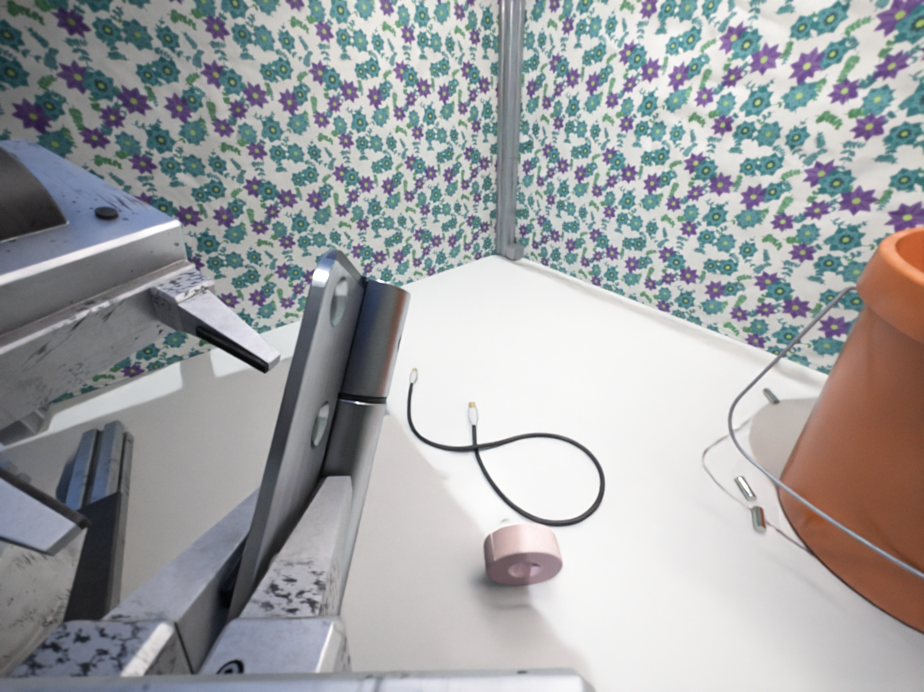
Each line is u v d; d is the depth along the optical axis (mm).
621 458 441
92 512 369
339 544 75
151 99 503
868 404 270
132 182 528
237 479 446
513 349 643
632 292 764
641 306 745
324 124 641
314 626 52
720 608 310
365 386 100
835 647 285
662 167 627
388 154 731
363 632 310
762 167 519
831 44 428
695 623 303
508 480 425
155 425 532
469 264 983
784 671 275
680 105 573
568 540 364
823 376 542
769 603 311
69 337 112
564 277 881
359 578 345
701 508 384
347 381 98
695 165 586
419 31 666
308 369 67
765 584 323
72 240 110
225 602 65
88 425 540
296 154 636
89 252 110
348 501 89
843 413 294
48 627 282
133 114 499
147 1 463
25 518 80
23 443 517
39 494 85
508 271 929
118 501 379
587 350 629
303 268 730
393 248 833
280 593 59
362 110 667
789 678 272
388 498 414
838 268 493
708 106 544
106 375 612
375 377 102
